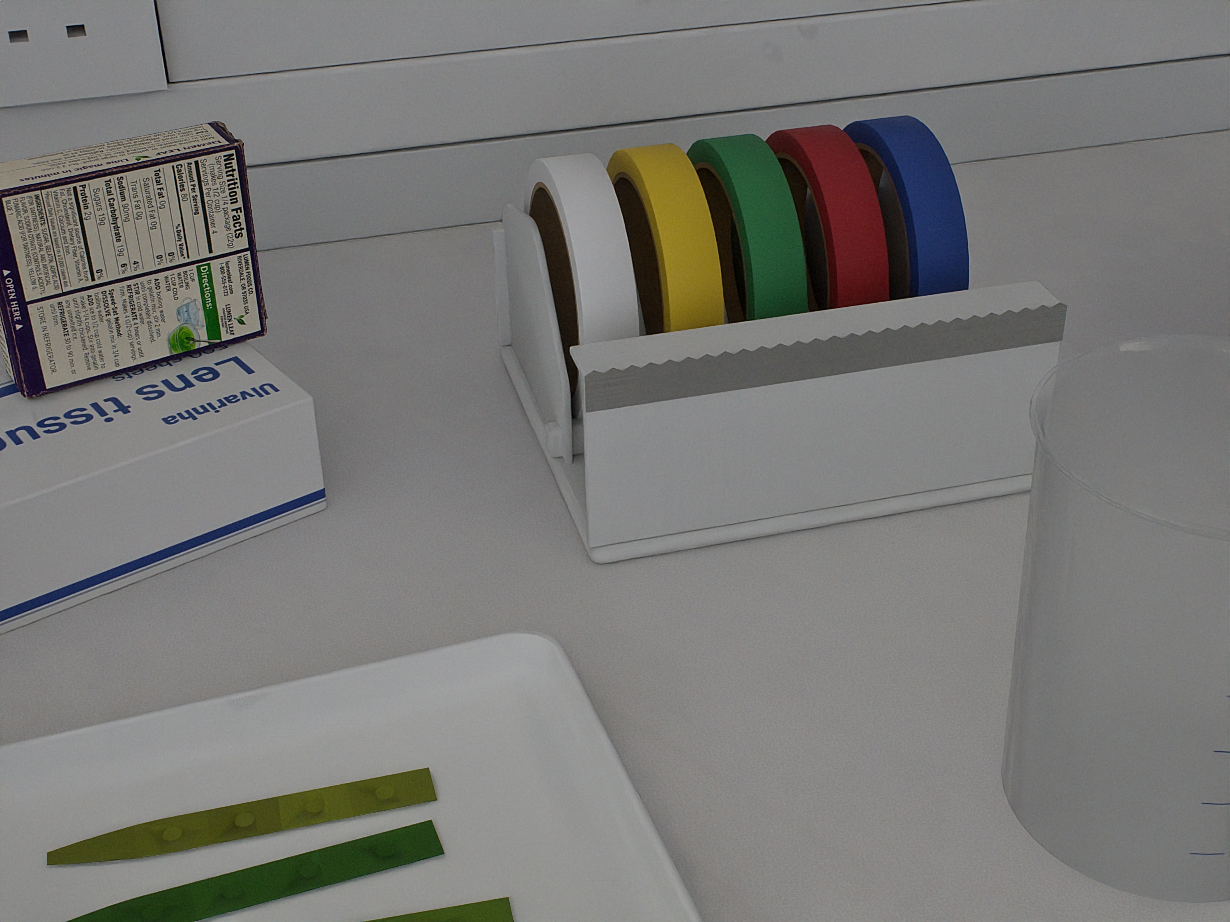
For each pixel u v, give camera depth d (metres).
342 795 0.467
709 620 0.537
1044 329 0.562
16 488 0.524
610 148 0.787
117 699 0.509
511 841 0.453
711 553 0.567
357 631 0.535
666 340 0.543
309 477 0.582
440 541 0.575
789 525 0.573
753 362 0.538
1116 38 0.826
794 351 0.540
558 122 0.773
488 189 0.782
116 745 0.473
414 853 0.448
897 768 0.479
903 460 0.575
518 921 0.430
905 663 0.518
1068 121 0.844
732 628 0.533
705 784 0.475
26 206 0.539
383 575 0.560
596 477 0.546
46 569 0.535
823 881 0.444
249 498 0.570
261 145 0.742
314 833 0.457
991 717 0.496
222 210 0.573
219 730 0.482
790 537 0.574
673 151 0.599
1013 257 0.751
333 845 0.451
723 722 0.496
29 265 0.547
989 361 0.563
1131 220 0.782
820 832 0.458
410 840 0.452
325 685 0.486
